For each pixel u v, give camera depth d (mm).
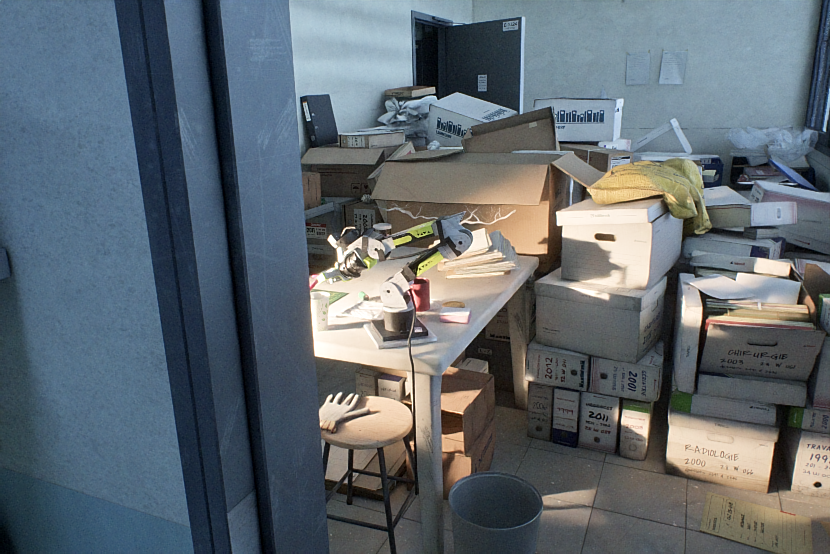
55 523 711
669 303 3469
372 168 3805
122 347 587
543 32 6407
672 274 3651
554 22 6340
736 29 5730
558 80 6470
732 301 2254
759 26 5654
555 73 6464
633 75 6158
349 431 1889
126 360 590
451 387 2330
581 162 3115
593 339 2452
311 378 661
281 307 599
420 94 4776
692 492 2285
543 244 2866
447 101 4445
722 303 2258
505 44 5606
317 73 4057
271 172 567
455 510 1873
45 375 647
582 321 2461
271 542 624
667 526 2112
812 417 2180
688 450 2337
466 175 2843
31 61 538
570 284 2488
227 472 568
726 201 3194
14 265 621
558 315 2519
